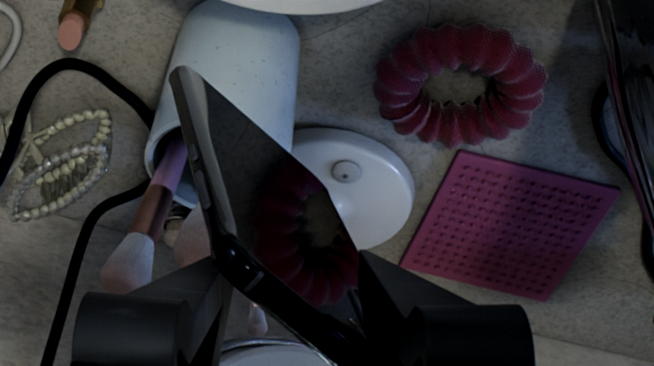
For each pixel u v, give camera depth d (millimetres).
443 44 602
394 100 628
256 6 533
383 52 640
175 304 228
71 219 793
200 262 281
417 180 698
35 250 771
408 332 232
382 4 619
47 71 659
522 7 602
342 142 673
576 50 612
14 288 748
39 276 757
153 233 560
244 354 599
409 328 231
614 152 644
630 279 716
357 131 682
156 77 687
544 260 714
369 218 702
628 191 669
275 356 602
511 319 217
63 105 719
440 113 638
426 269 742
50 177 750
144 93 698
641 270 708
